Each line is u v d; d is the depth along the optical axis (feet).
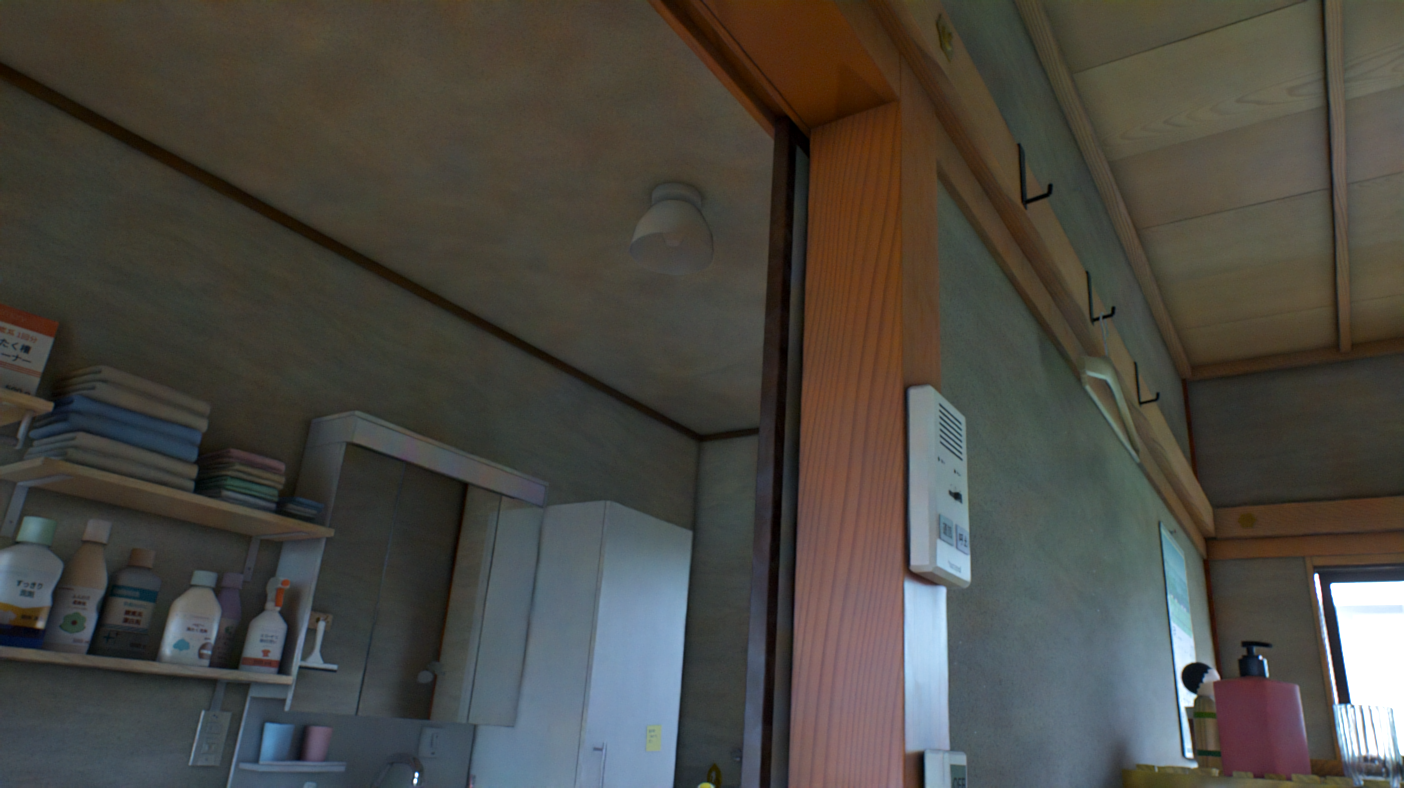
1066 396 4.913
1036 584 3.882
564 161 7.204
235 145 7.311
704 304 9.407
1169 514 7.712
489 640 8.844
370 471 7.986
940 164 3.427
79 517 6.596
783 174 3.176
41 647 6.028
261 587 7.650
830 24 2.801
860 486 2.710
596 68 6.167
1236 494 9.454
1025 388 4.190
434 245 8.629
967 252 3.702
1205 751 5.007
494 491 9.757
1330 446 9.133
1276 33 5.464
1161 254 7.886
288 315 8.203
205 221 7.682
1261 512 9.148
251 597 7.567
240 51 6.254
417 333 9.394
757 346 10.312
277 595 7.178
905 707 2.433
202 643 6.664
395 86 6.488
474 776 8.805
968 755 2.918
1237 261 7.907
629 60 6.071
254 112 6.887
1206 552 9.384
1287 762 3.962
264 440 7.851
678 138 6.826
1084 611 4.565
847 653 2.562
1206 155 6.588
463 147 7.122
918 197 3.117
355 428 7.893
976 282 3.752
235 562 7.496
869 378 2.813
